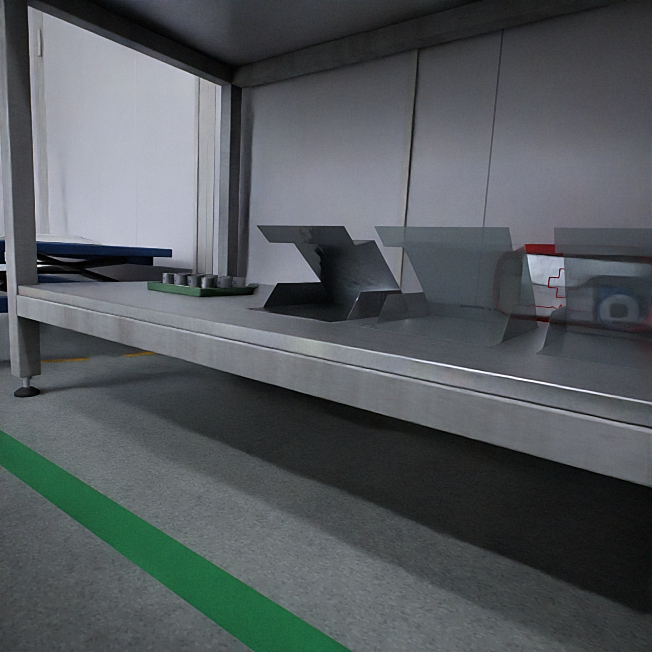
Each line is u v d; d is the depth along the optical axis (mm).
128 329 668
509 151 903
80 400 918
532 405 355
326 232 629
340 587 438
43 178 2008
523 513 587
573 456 341
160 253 1345
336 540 510
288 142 1217
